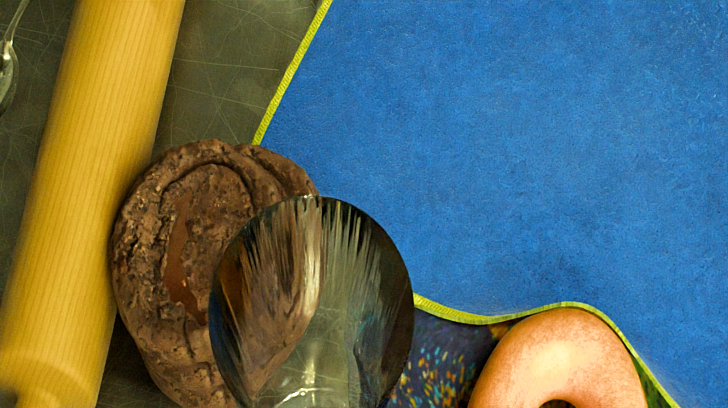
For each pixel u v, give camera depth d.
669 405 1.034
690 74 1.106
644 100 1.099
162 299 0.982
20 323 0.978
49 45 1.099
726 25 1.121
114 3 1.045
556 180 1.078
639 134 1.091
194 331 0.972
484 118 1.090
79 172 1.007
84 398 0.988
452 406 1.028
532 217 1.069
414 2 1.117
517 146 1.085
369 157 1.078
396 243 1.059
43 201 1.005
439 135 1.085
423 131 1.085
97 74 1.029
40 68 1.094
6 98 1.077
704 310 1.053
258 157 1.015
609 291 1.055
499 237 1.063
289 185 1.010
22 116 1.082
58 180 1.007
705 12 1.124
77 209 1.000
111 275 1.003
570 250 1.062
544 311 1.017
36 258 0.991
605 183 1.078
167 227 0.993
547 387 1.004
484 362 1.038
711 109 1.099
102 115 1.021
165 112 1.087
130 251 0.990
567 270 1.058
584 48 1.110
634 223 1.070
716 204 1.077
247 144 1.017
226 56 1.102
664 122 1.094
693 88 1.103
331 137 1.082
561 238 1.064
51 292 0.982
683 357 1.042
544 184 1.077
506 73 1.101
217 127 1.085
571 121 1.092
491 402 0.985
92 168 1.009
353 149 1.079
